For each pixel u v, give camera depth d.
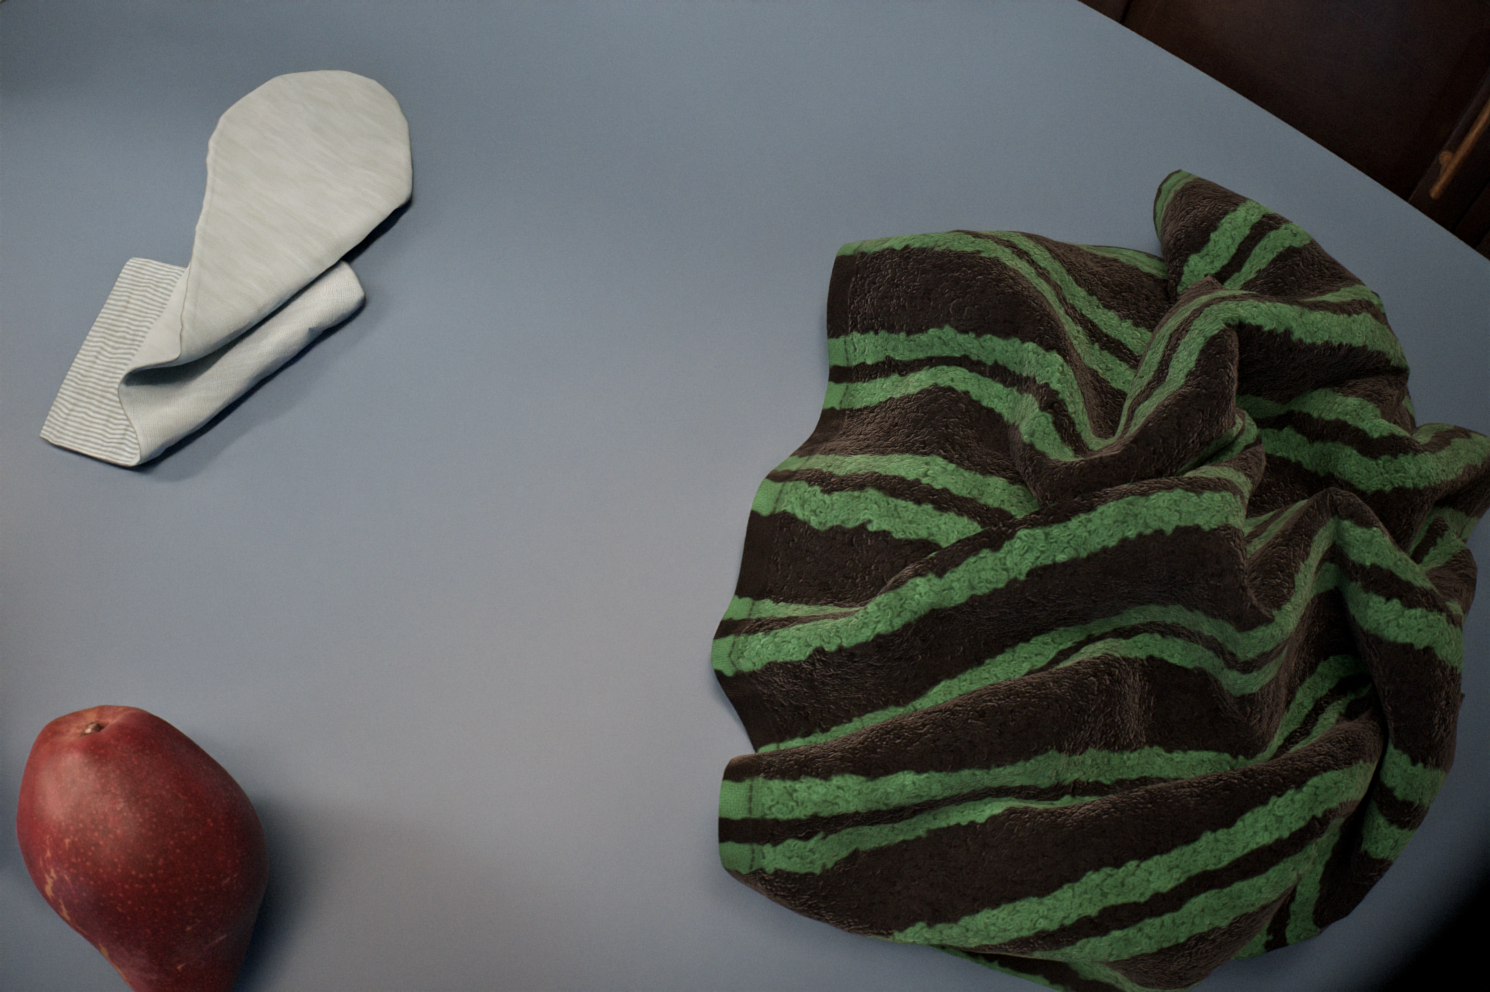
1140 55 0.456
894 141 0.418
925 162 0.409
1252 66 0.792
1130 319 0.309
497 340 0.353
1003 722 0.210
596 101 0.435
